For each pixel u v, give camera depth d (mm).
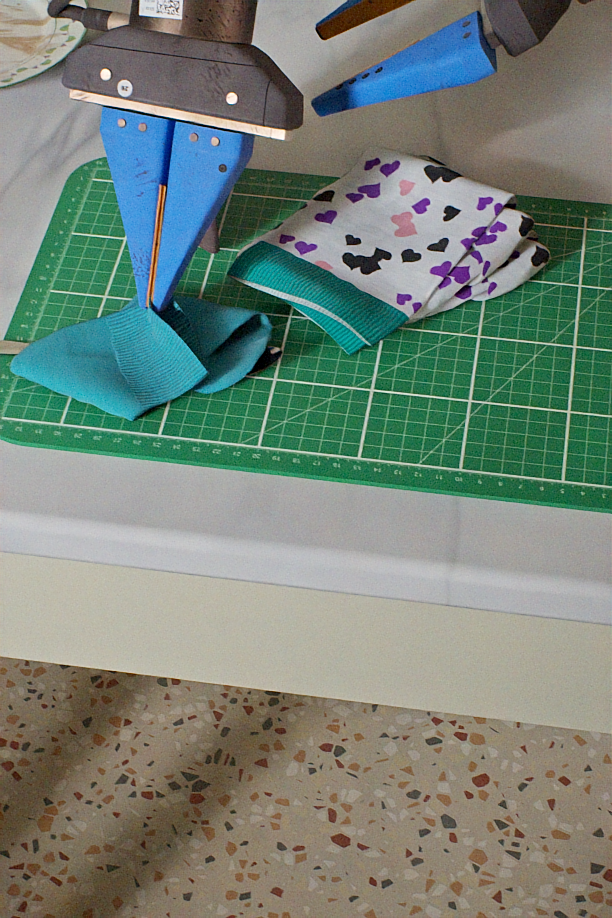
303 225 1088
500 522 957
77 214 1119
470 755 1811
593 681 1042
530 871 1724
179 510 961
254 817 1762
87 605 1063
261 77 963
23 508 962
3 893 1705
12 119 1188
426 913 1694
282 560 947
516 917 1691
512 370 1029
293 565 947
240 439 992
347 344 1036
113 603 1058
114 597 1054
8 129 1181
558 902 1702
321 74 1224
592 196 1139
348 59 1236
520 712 1069
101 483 974
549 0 972
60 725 1832
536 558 941
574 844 1744
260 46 1245
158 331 1017
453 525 956
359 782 1789
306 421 1001
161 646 1077
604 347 1043
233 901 1701
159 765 1801
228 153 982
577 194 1140
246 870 1723
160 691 1861
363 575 945
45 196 1136
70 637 1084
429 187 1096
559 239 1106
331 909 1696
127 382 1006
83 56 994
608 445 991
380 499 967
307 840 1745
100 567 1039
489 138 1178
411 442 991
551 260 1093
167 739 1822
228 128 985
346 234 1081
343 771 1798
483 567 937
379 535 951
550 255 1096
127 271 1084
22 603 1070
